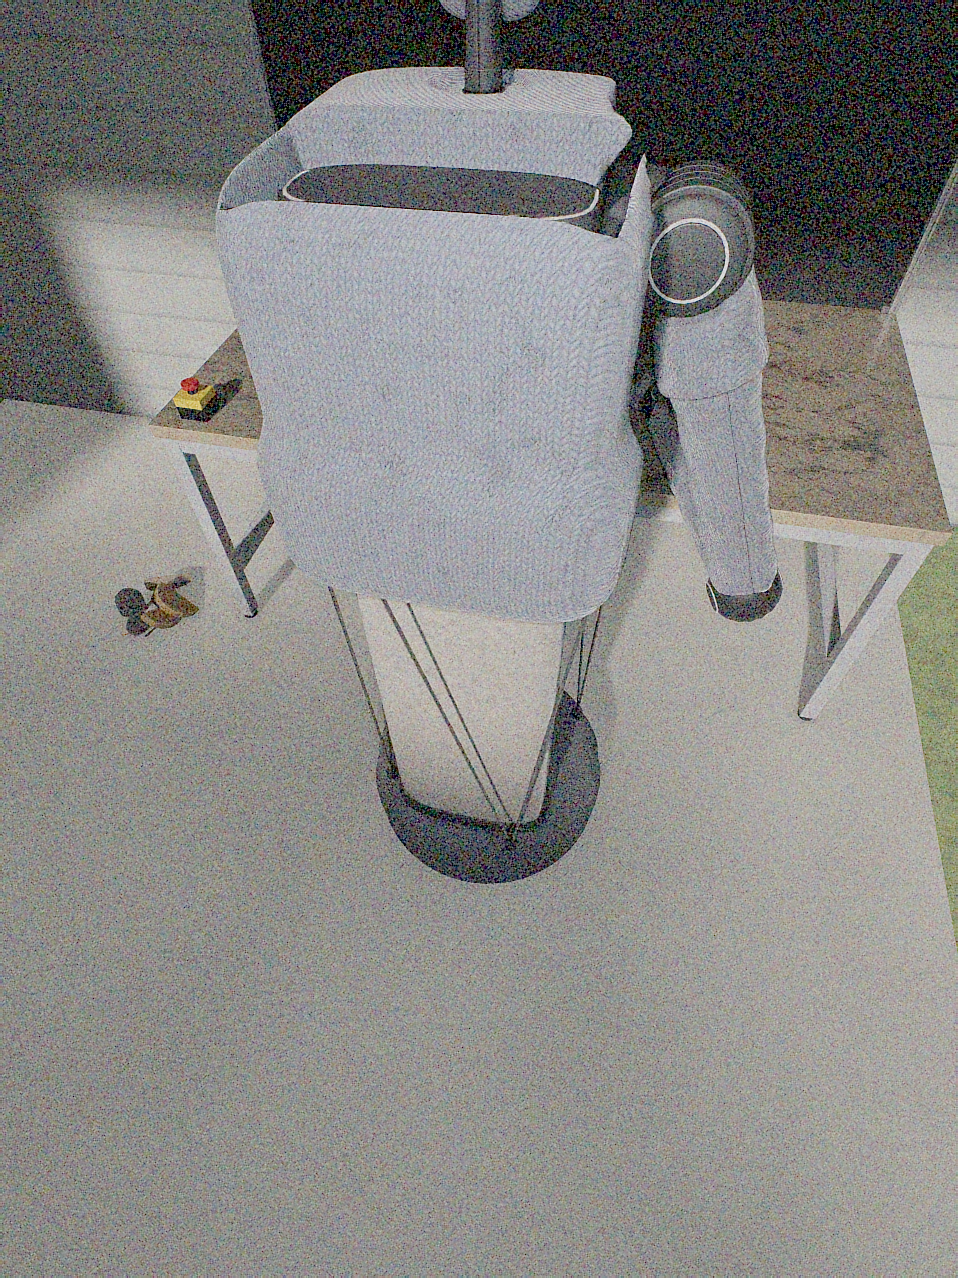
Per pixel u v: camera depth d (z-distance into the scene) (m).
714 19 1.481
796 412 1.555
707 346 0.792
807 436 1.498
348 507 0.755
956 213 1.665
